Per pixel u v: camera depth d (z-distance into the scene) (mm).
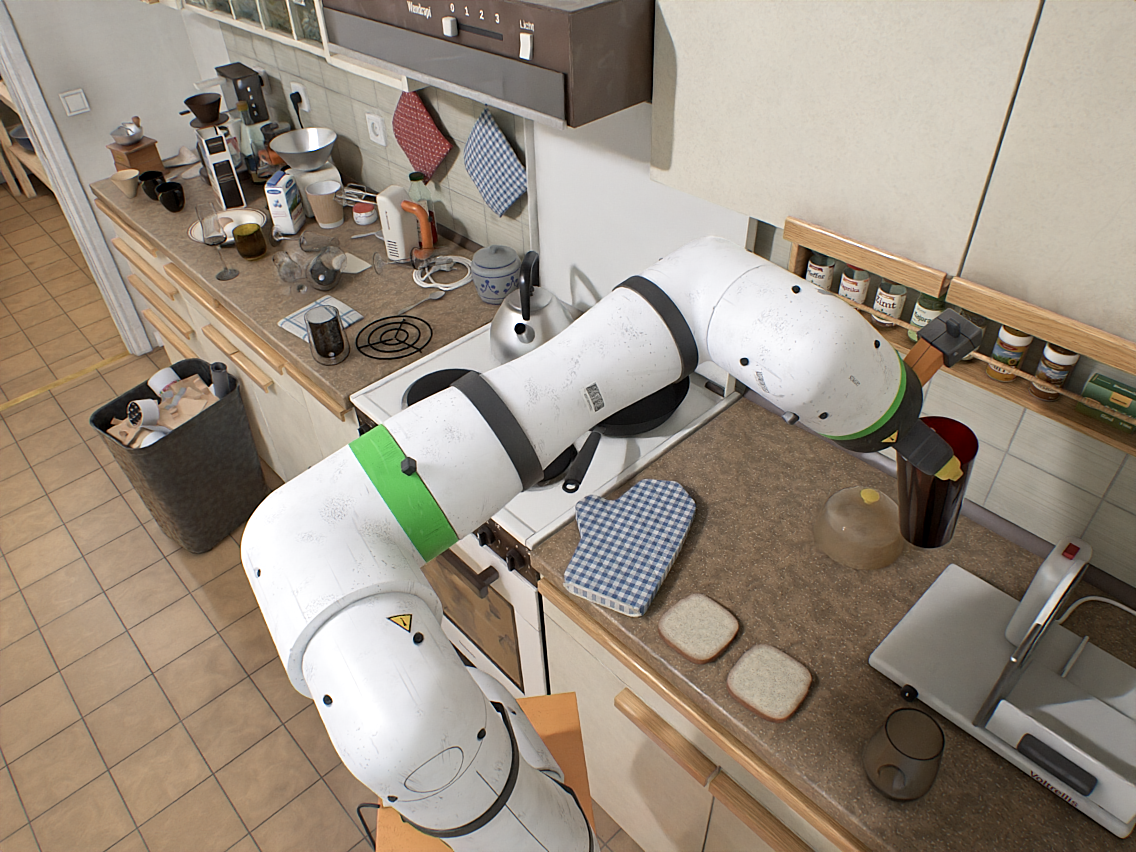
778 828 1182
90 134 2939
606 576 1283
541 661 1605
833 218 937
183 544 2533
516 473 678
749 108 951
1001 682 980
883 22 787
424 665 534
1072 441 1184
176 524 2446
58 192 2977
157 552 2574
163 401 2425
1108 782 926
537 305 1694
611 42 966
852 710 1113
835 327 621
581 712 1597
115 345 3522
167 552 2572
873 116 841
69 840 1877
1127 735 1012
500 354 1740
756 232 1447
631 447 1555
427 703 512
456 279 2073
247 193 2558
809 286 666
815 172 926
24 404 3220
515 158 1806
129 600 2428
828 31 833
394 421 674
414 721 504
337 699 531
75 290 3922
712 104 988
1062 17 672
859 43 815
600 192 1652
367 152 2389
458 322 1917
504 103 1050
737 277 691
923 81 785
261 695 2160
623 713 1363
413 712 506
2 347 3557
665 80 1025
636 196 1580
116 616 2384
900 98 811
